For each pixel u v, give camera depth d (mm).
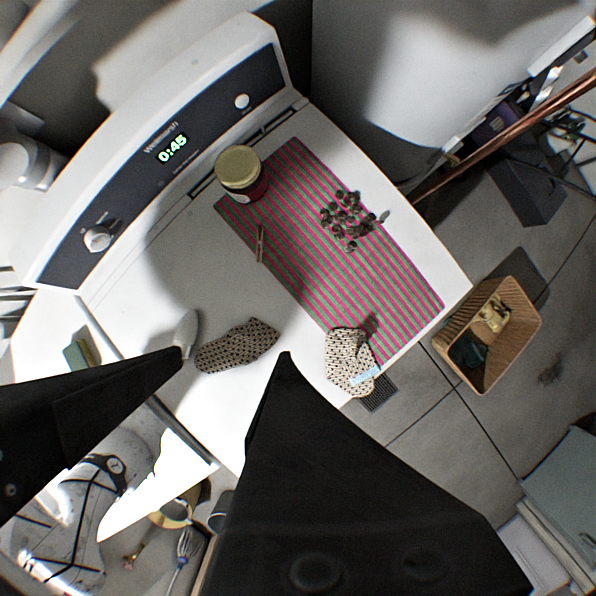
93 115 449
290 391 71
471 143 1129
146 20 338
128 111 397
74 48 285
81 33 269
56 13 110
